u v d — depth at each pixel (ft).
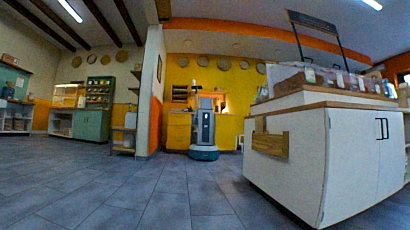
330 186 1.217
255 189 3.302
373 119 1.308
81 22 9.101
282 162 2.262
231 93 11.514
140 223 2.004
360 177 1.180
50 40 10.813
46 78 11.367
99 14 8.202
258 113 3.439
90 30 10.261
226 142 8.984
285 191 2.009
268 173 2.661
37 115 10.478
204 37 9.729
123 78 12.101
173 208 2.600
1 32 6.007
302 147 1.810
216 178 4.488
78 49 12.940
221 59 11.959
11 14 6.323
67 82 12.347
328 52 8.457
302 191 1.619
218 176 4.688
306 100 1.861
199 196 3.183
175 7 8.232
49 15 7.168
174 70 12.026
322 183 1.298
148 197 3.018
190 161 6.978
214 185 3.880
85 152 6.787
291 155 2.045
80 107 10.440
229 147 8.921
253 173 3.324
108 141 11.215
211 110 7.682
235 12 8.149
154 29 7.765
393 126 1.239
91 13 8.305
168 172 5.076
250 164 3.567
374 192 1.090
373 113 1.324
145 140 6.744
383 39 5.463
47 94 11.669
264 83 11.550
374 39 5.983
